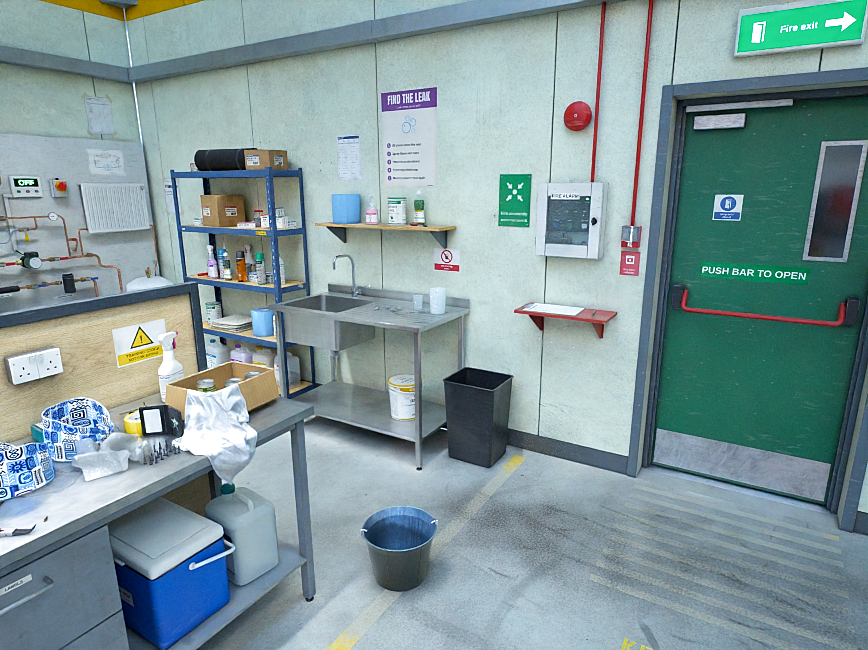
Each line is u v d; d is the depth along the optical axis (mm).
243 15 4012
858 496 2658
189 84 4466
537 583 2377
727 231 2883
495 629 2132
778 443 2977
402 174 3598
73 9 4357
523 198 3208
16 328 1780
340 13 3583
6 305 4161
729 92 2602
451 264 3554
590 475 3257
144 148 4951
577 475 3258
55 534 1347
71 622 1444
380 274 3879
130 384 2132
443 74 3304
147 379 2189
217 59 4105
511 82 3102
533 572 2444
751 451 3055
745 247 2857
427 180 3511
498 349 3520
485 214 3361
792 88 2501
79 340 1950
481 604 2259
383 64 3501
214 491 2455
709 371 3079
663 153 2772
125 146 4764
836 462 2831
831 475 2880
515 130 3150
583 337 3209
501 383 3473
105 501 1460
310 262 4202
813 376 2825
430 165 3476
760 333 2907
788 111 2640
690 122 2862
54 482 1556
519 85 3082
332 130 3822
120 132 4784
